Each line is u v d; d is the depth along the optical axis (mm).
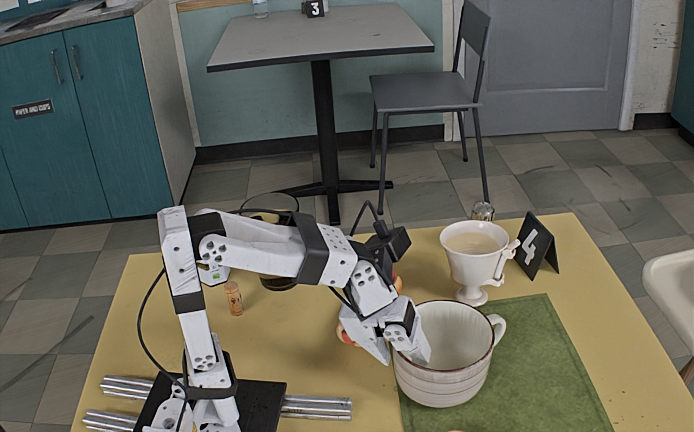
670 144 2692
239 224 465
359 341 571
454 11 2468
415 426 569
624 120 2821
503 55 2616
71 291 1984
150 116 2067
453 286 766
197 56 2505
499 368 627
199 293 430
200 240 424
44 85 1949
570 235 842
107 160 2150
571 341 649
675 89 2648
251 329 720
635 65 2646
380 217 2284
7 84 1925
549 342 653
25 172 2141
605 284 736
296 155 2812
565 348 641
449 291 757
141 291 798
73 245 2256
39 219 2271
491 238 724
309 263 451
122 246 2226
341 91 2656
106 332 724
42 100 1980
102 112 2038
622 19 2521
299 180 2590
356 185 2439
